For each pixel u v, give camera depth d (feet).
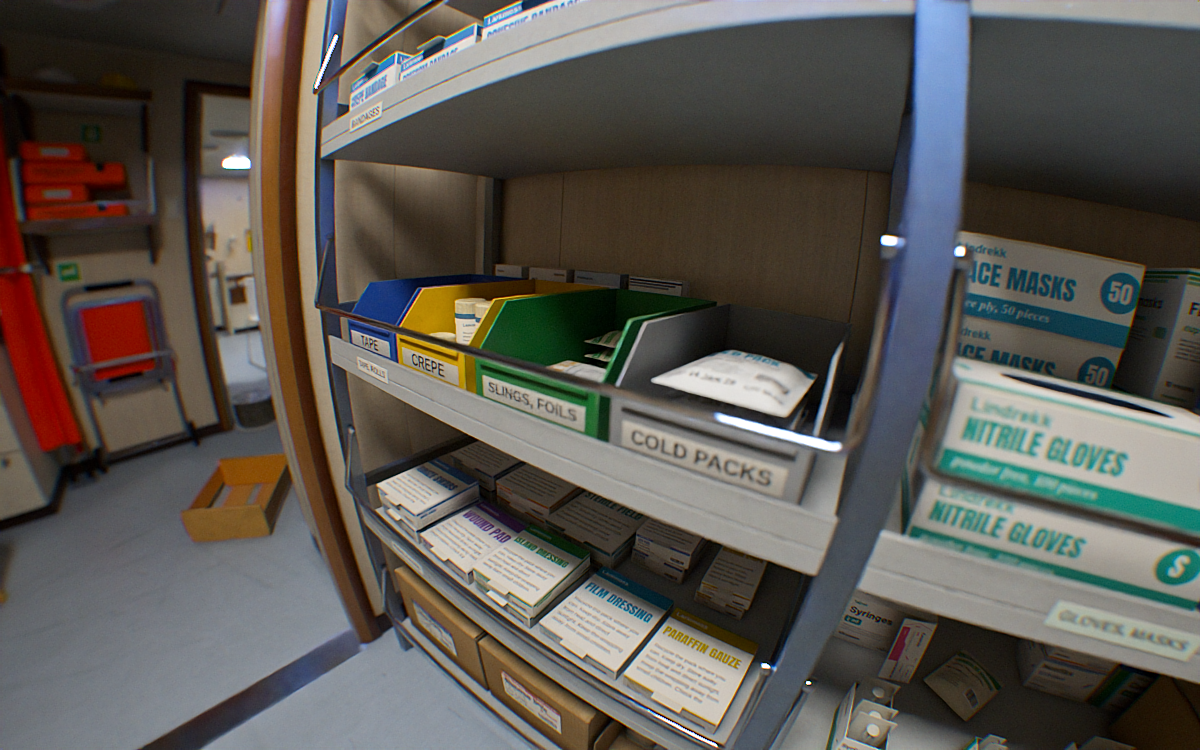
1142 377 0.815
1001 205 1.446
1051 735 1.058
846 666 1.664
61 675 1.705
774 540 0.930
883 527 0.946
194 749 1.699
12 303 2.842
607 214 2.659
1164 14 0.291
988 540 0.746
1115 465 0.561
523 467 3.047
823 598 0.877
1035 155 0.957
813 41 0.711
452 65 1.177
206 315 5.771
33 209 2.787
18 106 2.393
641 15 0.805
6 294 2.753
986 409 0.719
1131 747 0.708
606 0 0.837
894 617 1.651
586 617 1.918
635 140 1.786
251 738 1.941
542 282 2.587
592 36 0.885
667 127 1.539
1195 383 0.672
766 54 0.815
